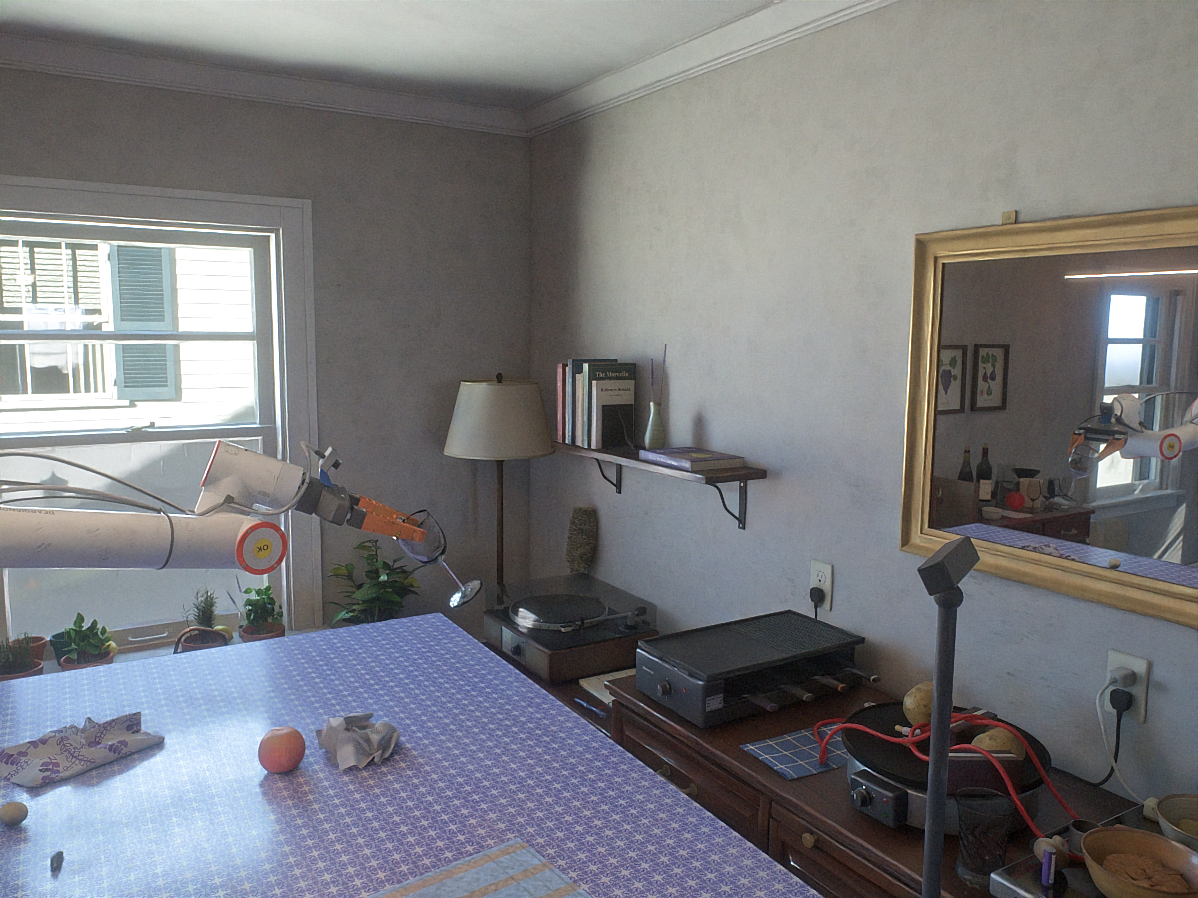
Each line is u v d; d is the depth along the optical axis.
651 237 2.695
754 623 2.103
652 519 2.770
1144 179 1.504
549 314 3.248
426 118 3.078
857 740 1.546
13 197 2.492
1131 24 1.509
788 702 1.895
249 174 2.817
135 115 2.639
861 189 2.012
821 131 2.103
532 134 3.270
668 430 2.675
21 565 1.129
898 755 1.493
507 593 3.451
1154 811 1.387
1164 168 1.477
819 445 2.162
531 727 1.881
